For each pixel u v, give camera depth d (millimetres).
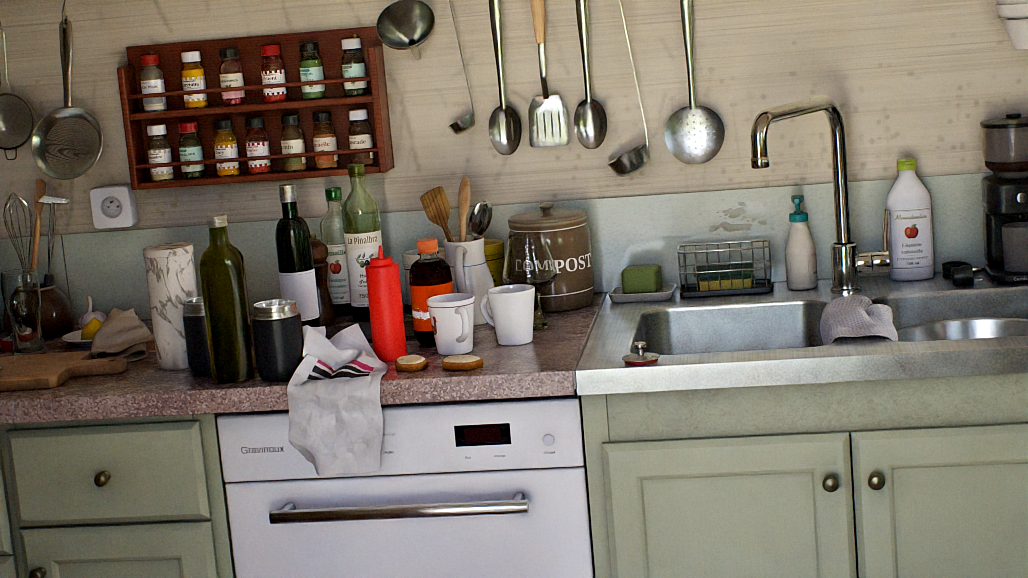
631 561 2837
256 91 3415
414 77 3379
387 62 3381
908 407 2755
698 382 2749
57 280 3541
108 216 3482
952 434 2734
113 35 3442
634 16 3305
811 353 2748
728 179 3336
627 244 3378
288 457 2898
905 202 3227
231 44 3405
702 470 2794
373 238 3287
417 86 3382
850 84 3275
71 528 2963
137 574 2961
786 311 3176
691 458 2793
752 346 3194
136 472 2921
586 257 3256
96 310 3542
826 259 3333
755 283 3332
